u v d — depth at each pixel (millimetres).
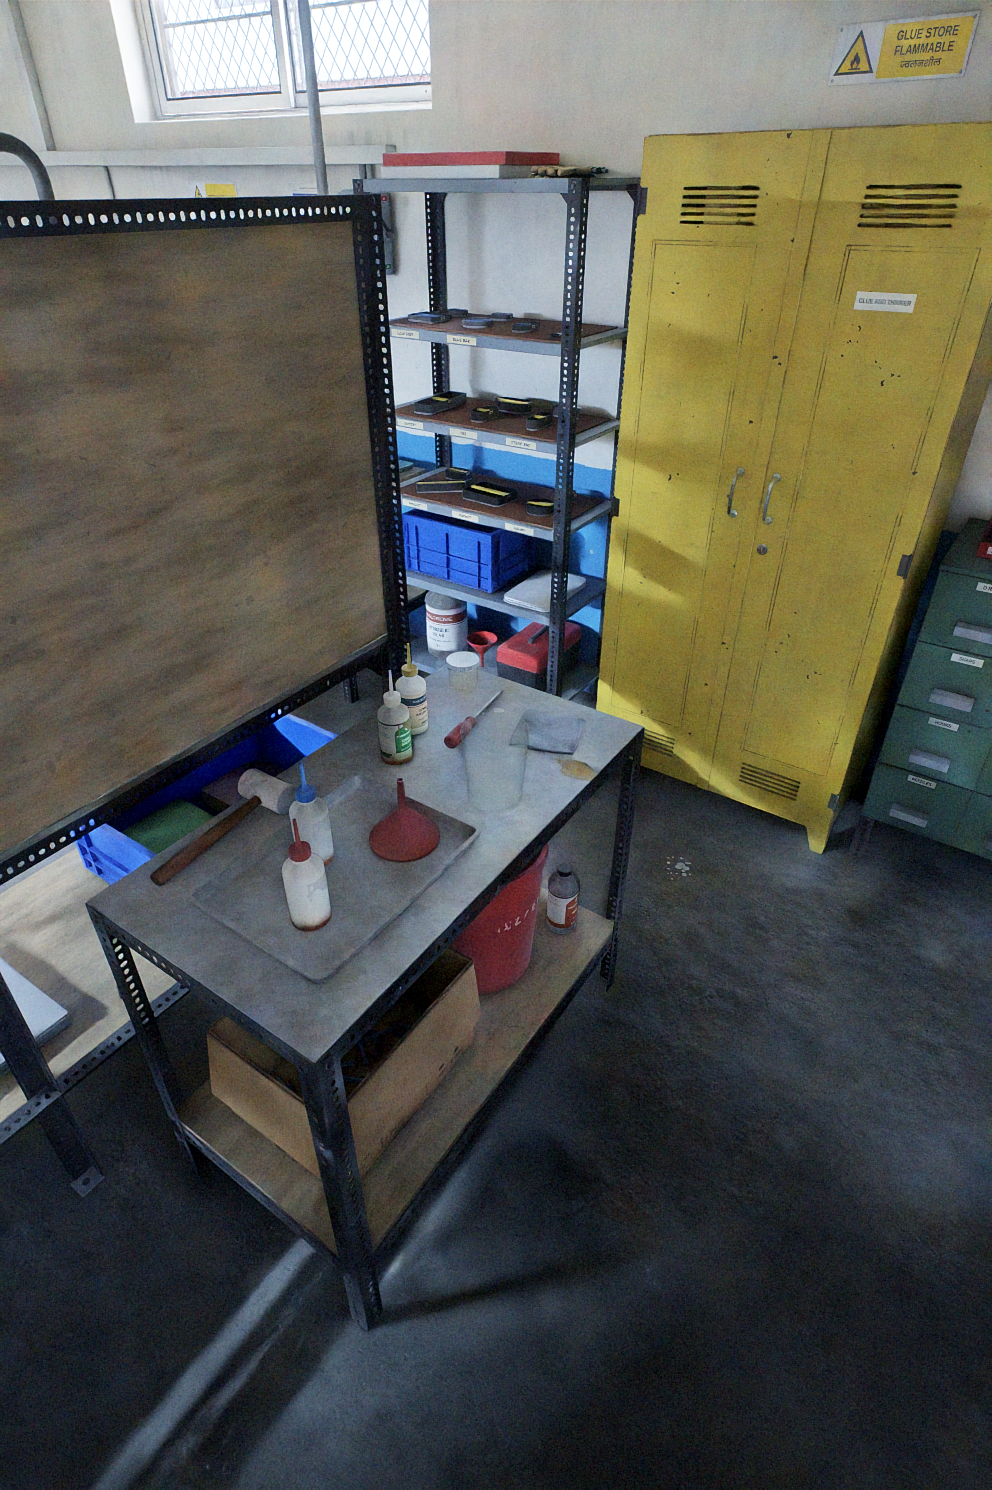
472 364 2941
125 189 3513
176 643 1494
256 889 1295
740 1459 1351
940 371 1762
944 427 1807
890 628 2094
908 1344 1481
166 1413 1404
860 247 1742
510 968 1812
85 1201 1690
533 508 2710
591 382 2716
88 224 1144
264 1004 1119
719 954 2213
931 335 1744
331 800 1462
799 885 2428
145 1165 1750
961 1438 1375
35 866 2511
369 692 3354
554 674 2886
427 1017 1498
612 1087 1891
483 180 2219
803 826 2648
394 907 1225
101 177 3561
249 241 1359
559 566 2659
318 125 1468
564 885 1904
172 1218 1661
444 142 2628
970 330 1703
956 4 1835
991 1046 1980
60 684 1334
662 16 2148
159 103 3334
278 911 1255
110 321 1216
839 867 2490
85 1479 1336
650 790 2807
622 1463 1346
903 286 1732
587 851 2553
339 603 1817
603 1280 1564
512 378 2875
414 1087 1515
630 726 1683
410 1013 1784
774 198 1790
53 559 1259
